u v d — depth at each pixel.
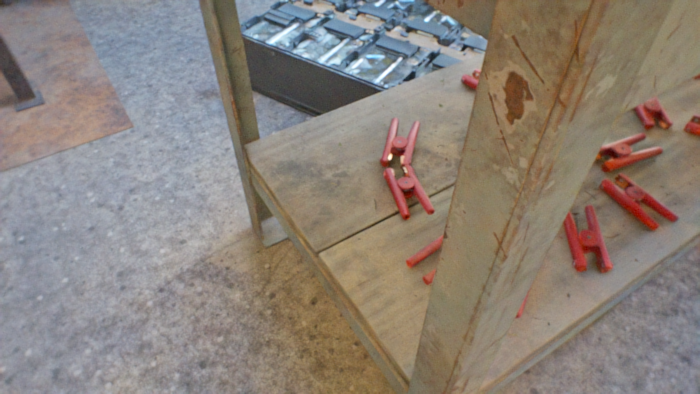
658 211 0.711
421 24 1.261
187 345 0.821
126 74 1.371
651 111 0.889
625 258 0.675
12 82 1.228
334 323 0.848
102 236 0.979
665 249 0.685
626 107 0.261
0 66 1.191
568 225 0.688
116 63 1.409
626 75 0.217
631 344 0.821
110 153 1.147
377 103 0.916
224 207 1.032
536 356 0.602
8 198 1.050
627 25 0.189
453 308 0.367
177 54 1.442
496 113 0.241
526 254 0.302
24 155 1.139
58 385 0.776
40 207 1.032
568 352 0.812
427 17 1.303
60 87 1.324
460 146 0.833
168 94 1.306
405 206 0.710
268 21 1.299
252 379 0.782
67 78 1.353
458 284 0.345
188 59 1.423
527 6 0.200
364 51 1.191
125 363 0.800
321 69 1.117
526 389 0.770
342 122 0.878
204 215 1.017
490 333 0.378
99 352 0.813
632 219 0.722
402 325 0.606
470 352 0.382
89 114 1.243
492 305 0.332
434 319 0.404
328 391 0.769
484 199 0.278
